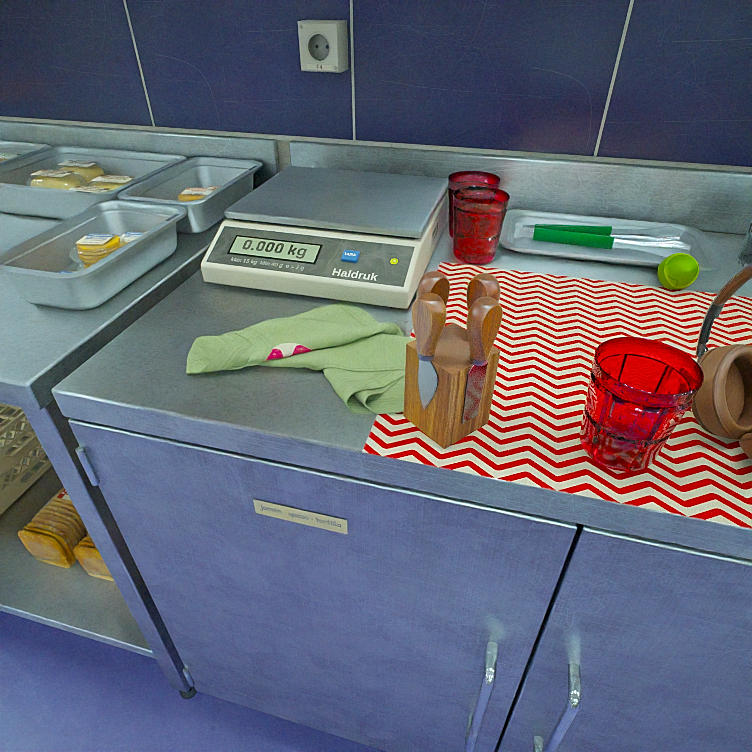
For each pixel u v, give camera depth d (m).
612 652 0.576
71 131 1.143
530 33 0.858
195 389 0.568
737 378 0.503
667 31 0.811
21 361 0.609
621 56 0.844
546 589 0.542
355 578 0.627
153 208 0.841
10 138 1.195
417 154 0.980
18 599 1.120
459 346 0.472
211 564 0.701
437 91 0.944
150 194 0.947
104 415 0.568
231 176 1.066
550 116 0.920
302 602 0.696
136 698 1.149
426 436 0.507
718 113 0.854
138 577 0.876
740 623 0.494
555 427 0.518
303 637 0.756
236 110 1.059
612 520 0.460
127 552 0.836
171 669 1.055
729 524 0.426
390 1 0.883
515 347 0.631
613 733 0.681
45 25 1.061
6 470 1.286
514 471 0.471
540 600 0.556
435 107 0.960
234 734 1.095
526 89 0.905
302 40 0.907
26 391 0.581
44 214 0.963
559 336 0.650
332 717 0.909
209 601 0.769
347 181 0.877
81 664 1.206
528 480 0.463
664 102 0.865
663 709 0.616
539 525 0.488
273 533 0.617
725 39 0.799
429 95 0.951
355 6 0.901
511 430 0.514
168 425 0.549
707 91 0.841
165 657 1.024
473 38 0.883
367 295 0.691
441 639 0.657
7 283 0.766
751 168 0.886
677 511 0.436
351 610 0.674
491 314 0.415
